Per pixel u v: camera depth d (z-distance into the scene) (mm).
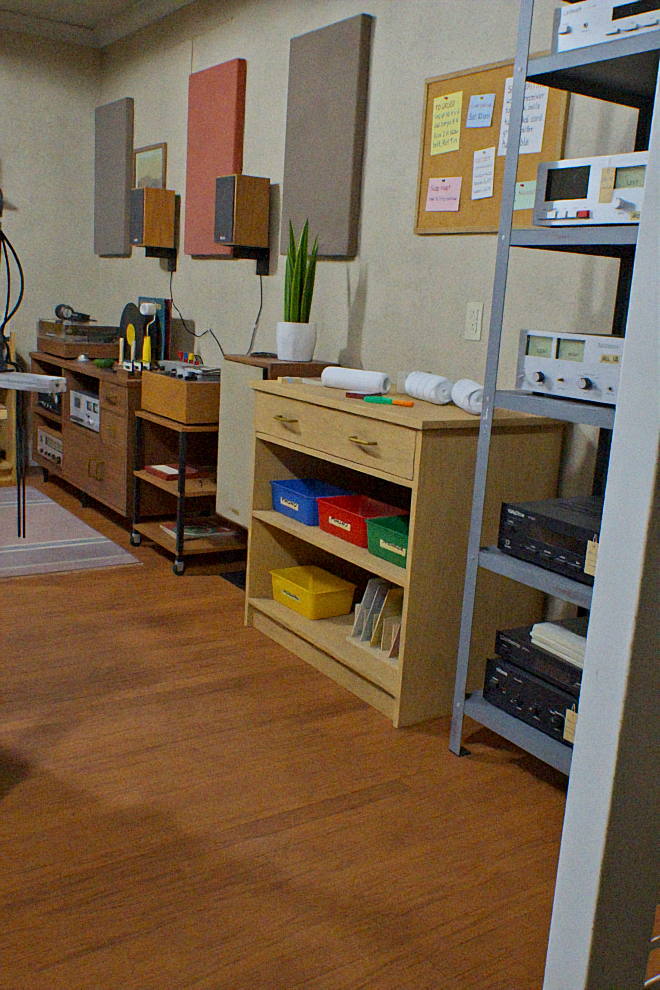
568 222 1996
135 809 2011
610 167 1893
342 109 3295
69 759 2201
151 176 4780
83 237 5428
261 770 2207
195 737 2348
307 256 3629
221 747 2304
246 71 3928
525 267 2680
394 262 3180
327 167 3395
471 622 2261
